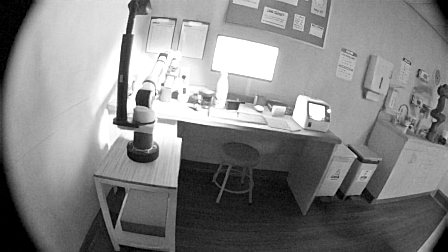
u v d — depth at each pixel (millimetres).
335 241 1360
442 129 2126
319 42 1682
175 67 1354
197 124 1740
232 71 1643
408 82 1914
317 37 1665
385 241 1316
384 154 1831
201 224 1384
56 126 641
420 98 2016
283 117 1620
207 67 1706
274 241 1336
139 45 1525
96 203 1067
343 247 1292
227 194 1781
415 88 1954
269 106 1742
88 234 891
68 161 754
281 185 2061
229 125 1264
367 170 1786
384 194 1787
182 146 1943
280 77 1789
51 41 497
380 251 1206
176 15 1519
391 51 1760
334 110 1950
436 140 1917
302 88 1841
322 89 1860
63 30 550
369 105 1970
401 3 1544
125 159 899
